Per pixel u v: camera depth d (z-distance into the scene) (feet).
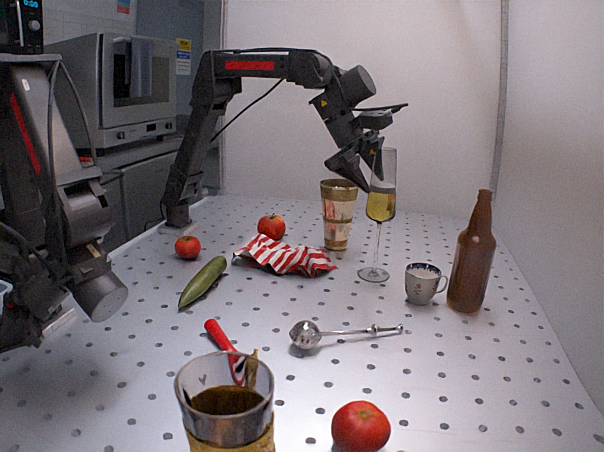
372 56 3.549
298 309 2.137
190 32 8.324
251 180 4.317
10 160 1.422
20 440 1.075
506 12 2.956
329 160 2.149
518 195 2.845
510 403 1.387
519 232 2.746
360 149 2.294
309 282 2.446
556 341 1.737
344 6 3.442
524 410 1.303
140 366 1.630
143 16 7.487
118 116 5.023
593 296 1.450
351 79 2.062
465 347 1.775
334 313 2.104
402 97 3.607
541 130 2.330
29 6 3.719
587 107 1.611
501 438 1.182
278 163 4.171
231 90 2.713
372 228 3.434
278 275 2.526
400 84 3.570
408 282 2.159
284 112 3.971
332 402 1.453
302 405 1.436
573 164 1.800
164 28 7.476
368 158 2.441
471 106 3.442
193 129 2.766
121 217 5.340
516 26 2.755
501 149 3.429
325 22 3.548
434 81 3.467
